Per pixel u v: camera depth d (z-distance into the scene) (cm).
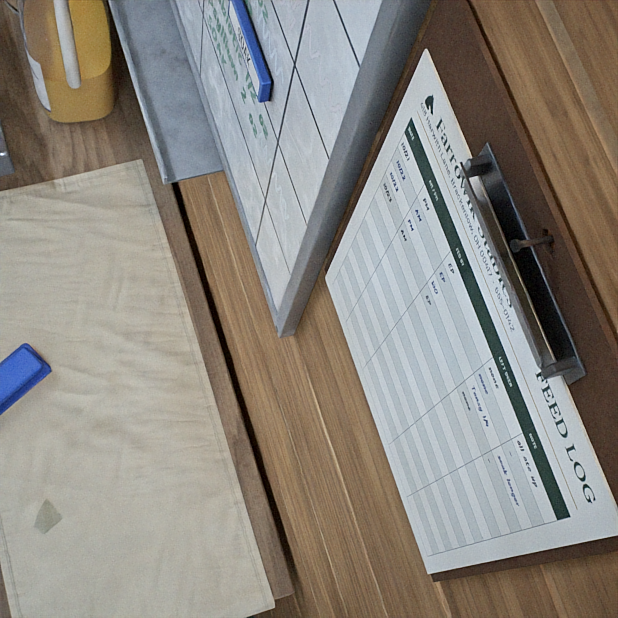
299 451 96.9
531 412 38.6
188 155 89.9
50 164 133.9
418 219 45.3
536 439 38.8
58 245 129.7
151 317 128.1
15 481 118.0
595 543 36.3
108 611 114.4
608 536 34.8
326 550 96.7
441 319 45.8
